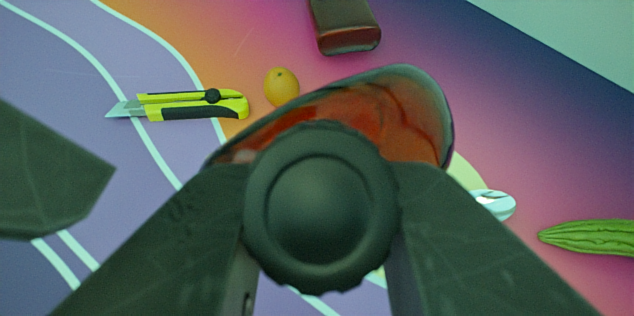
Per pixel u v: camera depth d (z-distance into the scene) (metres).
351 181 0.073
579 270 0.423
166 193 0.477
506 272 0.070
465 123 0.532
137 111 0.534
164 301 0.066
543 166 0.494
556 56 0.600
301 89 0.568
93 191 0.072
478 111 0.543
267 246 0.075
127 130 0.530
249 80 0.578
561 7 0.569
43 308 0.405
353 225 0.074
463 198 0.087
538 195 0.472
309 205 0.073
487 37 0.625
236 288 0.075
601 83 0.569
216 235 0.078
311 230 0.073
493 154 0.504
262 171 0.074
